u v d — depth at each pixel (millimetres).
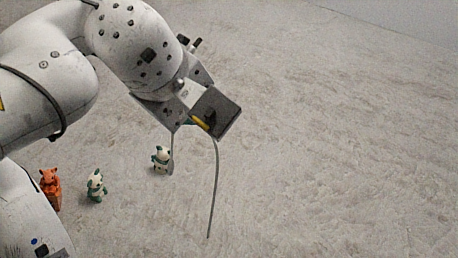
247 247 883
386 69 1308
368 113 1172
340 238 908
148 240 882
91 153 1029
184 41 535
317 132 1114
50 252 564
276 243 893
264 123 1126
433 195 996
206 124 490
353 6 1479
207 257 864
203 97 502
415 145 1101
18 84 408
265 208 949
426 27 1396
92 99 444
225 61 1294
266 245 888
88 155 1024
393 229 930
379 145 1094
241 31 1405
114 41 461
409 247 902
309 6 1532
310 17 1483
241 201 958
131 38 460
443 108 1202
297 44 1372
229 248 879
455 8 1328
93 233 887
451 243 914
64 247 580
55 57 432
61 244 580
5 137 398
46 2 1462
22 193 622
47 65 424
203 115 494
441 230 934
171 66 504
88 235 883
